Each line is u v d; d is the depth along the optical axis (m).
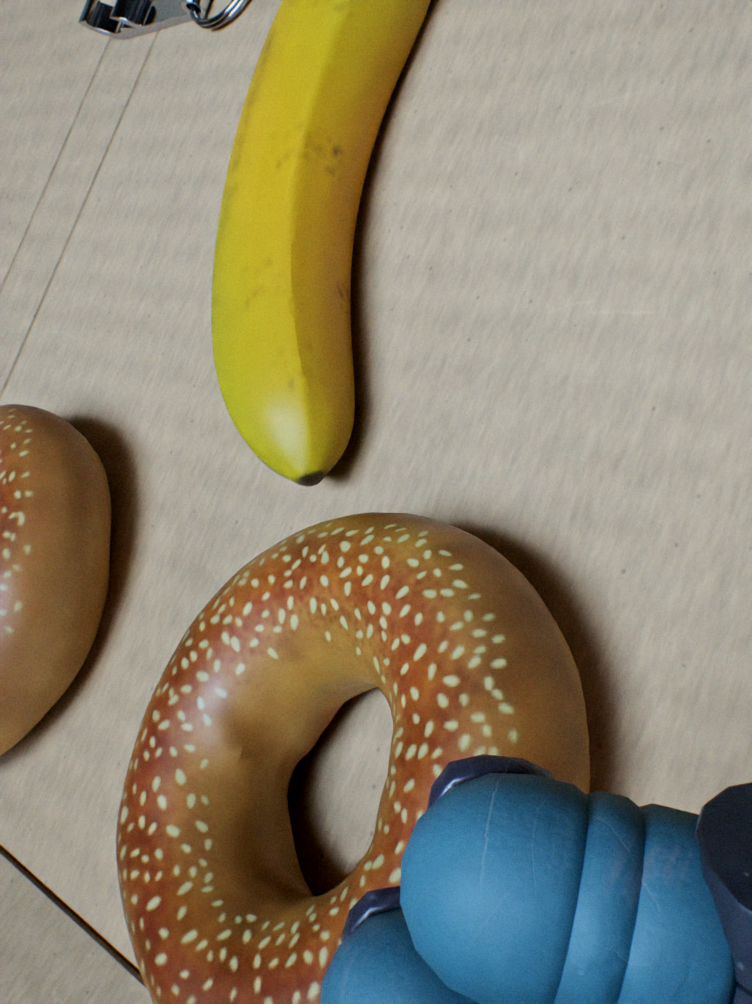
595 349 0.243
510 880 0.069
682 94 0.251
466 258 0.278
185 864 0.224
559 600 0.228
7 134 0.485
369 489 0.273
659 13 0.264
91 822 0.299
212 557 0.303
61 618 0.304
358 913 0.090
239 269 0.284
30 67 0.493
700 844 0.070
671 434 0.224
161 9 0.421
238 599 0.237
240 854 0.226
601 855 0.069
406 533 0.219
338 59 0.298
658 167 0.249
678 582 0.212
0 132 0.490
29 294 0.423
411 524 0.222
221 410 0.322
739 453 0.213
